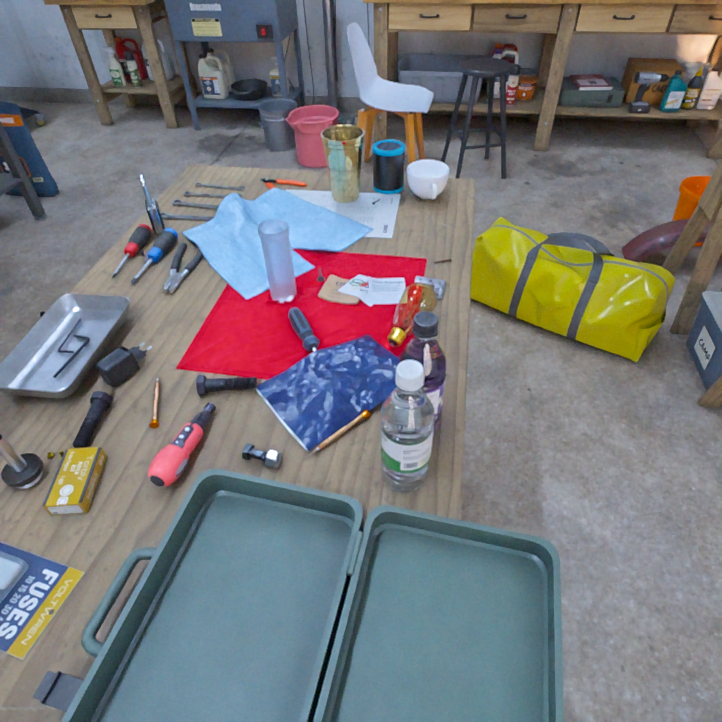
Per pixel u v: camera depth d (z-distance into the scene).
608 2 2.865
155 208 1.147
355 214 1.239
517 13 3.024
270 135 3.603
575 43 3.617
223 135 3.905
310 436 0.751
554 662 0.502
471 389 1.981
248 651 0.552
